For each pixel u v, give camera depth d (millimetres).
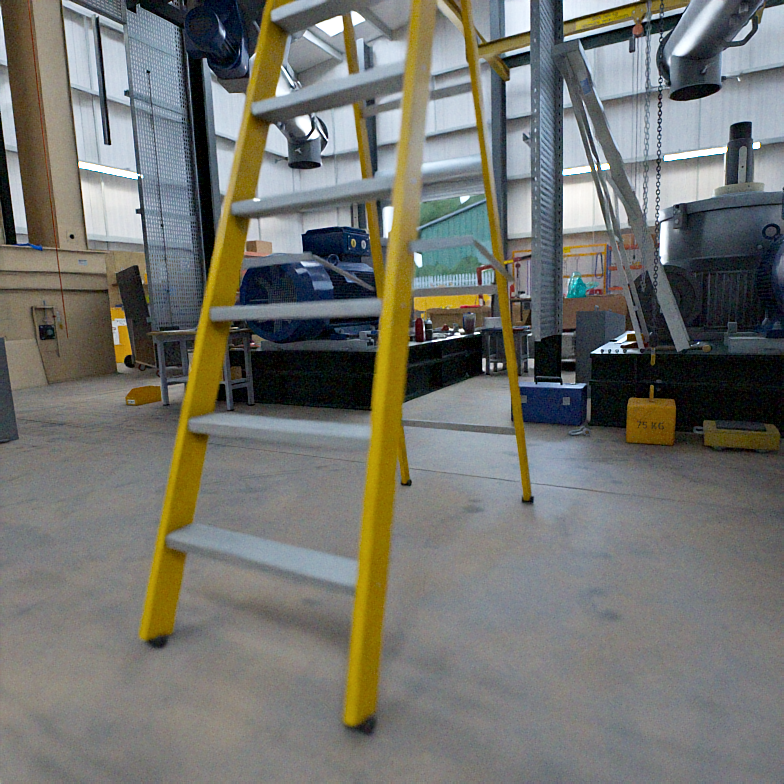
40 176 6335
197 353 1226
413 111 1070
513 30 11465
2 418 3254
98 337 6810
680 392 2912
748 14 3080
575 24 8716
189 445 1217
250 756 874
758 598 1267
